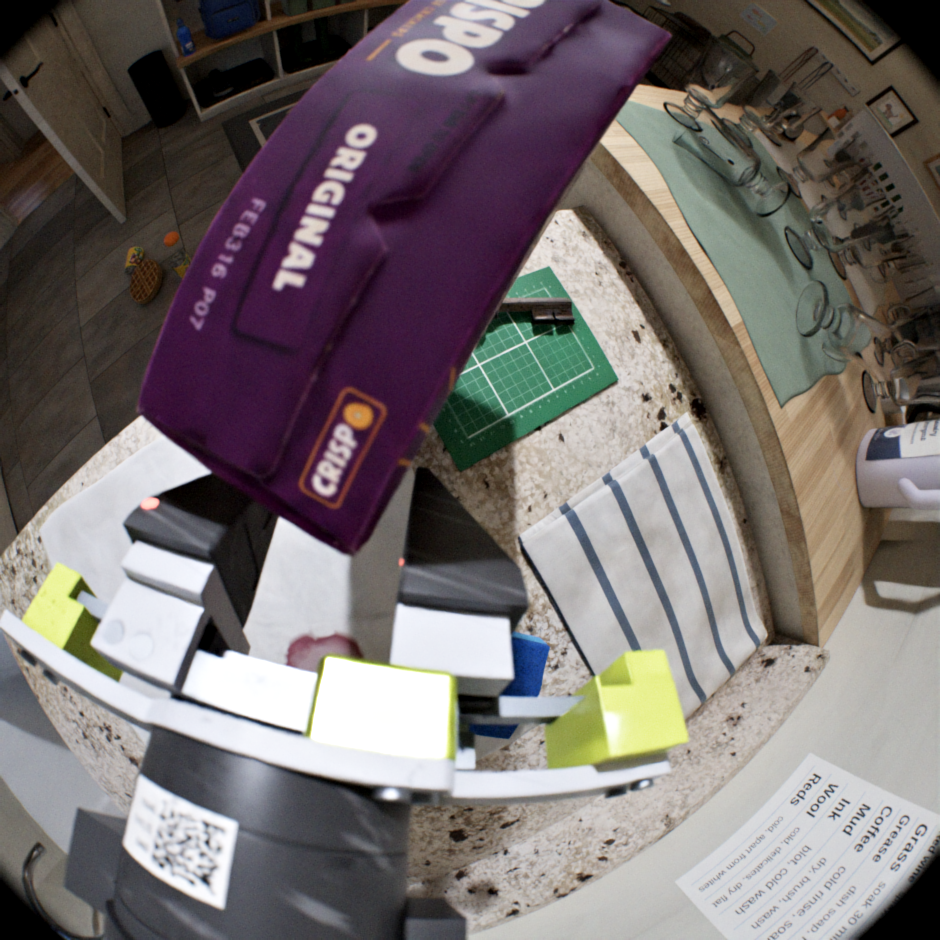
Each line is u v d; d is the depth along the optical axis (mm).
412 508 100
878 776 112
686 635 348
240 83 1077
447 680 56
